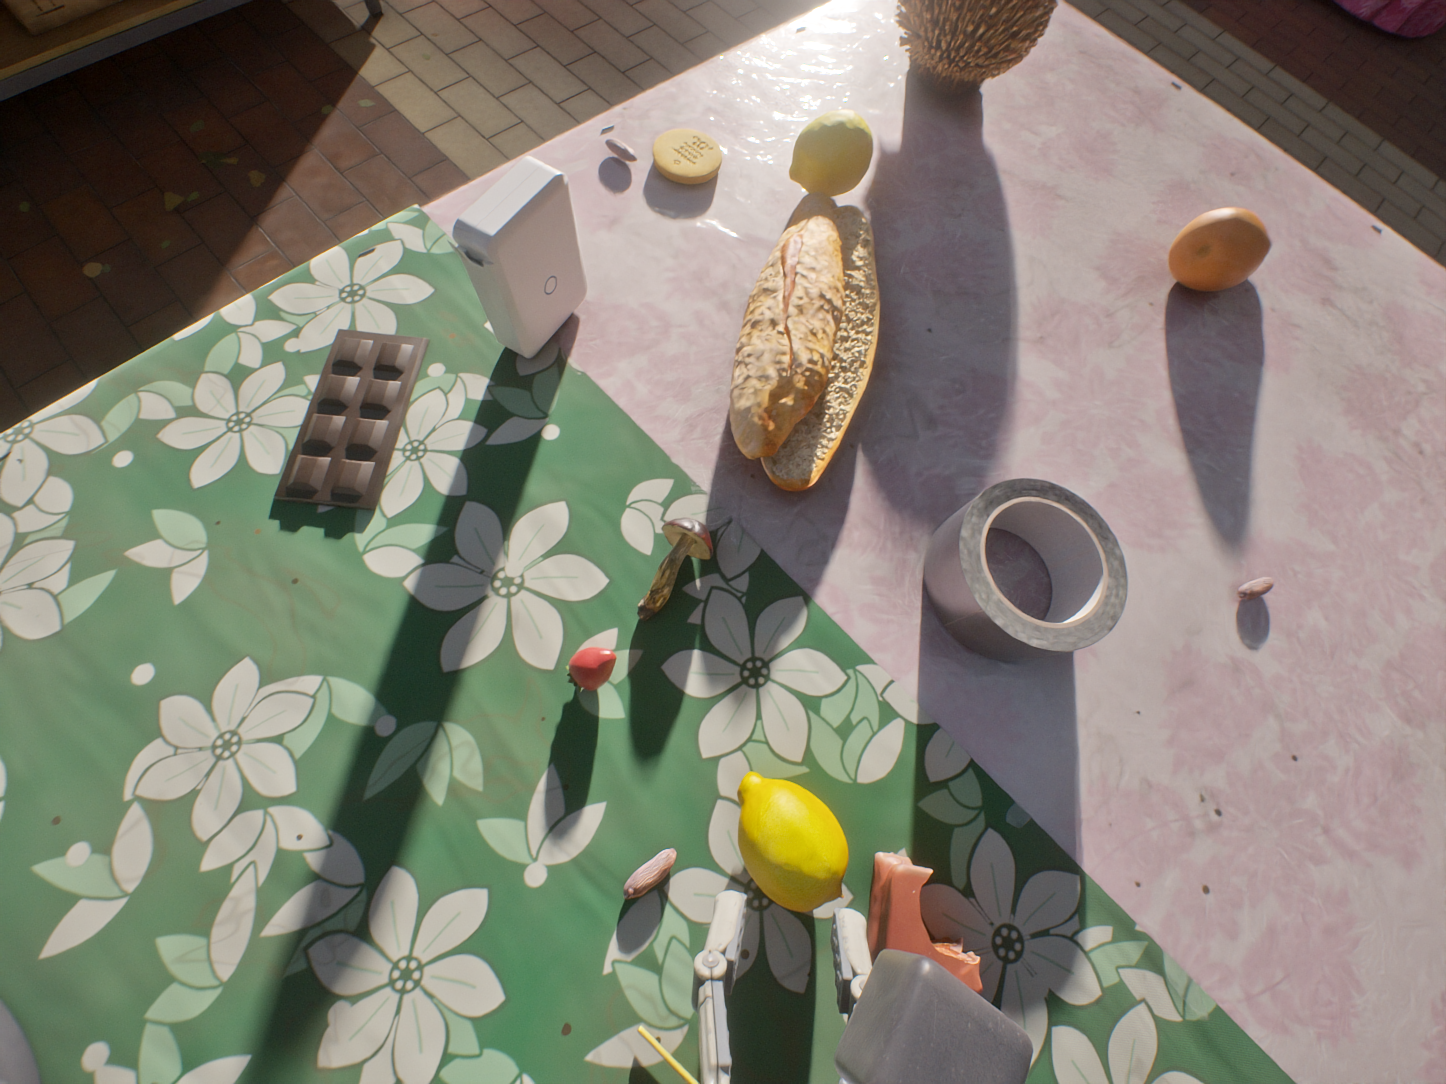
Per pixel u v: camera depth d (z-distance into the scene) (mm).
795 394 357
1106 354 464
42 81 1276
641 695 333
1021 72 587
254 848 287
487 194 313
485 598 342
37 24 1250
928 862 319
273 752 302
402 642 328
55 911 267
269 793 296
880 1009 100
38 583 317
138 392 363
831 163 443
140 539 332
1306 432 460
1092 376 455
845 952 211
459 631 334
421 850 295
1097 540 343
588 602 348
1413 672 395
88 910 269
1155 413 449
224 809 291
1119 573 337
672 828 311
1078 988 305
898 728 342
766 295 392
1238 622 393
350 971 274
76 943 264
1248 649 387
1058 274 489
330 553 341
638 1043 276
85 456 345
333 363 379
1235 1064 299
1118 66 613
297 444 358
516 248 322
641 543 365
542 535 360
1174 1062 297
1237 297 506
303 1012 266
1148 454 434
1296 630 396
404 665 324
